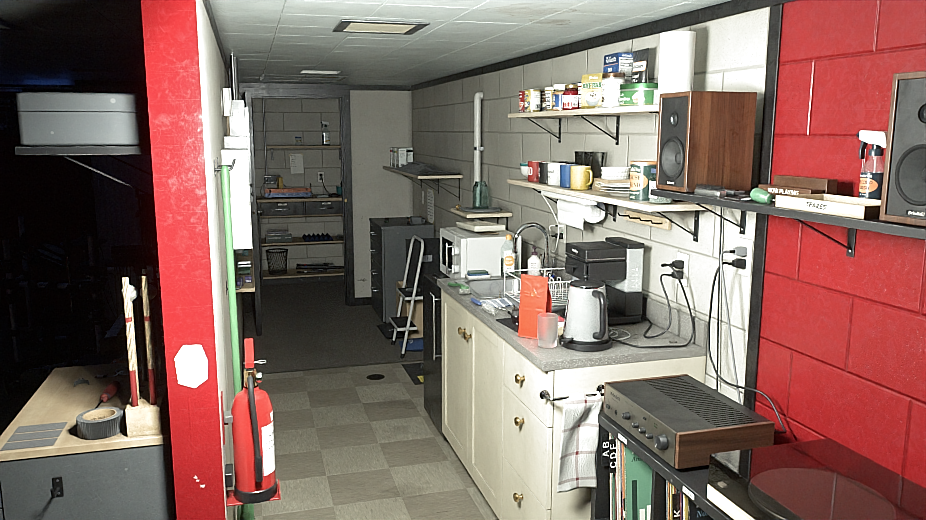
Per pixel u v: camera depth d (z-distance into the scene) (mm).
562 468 2375
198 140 1799
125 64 4635
